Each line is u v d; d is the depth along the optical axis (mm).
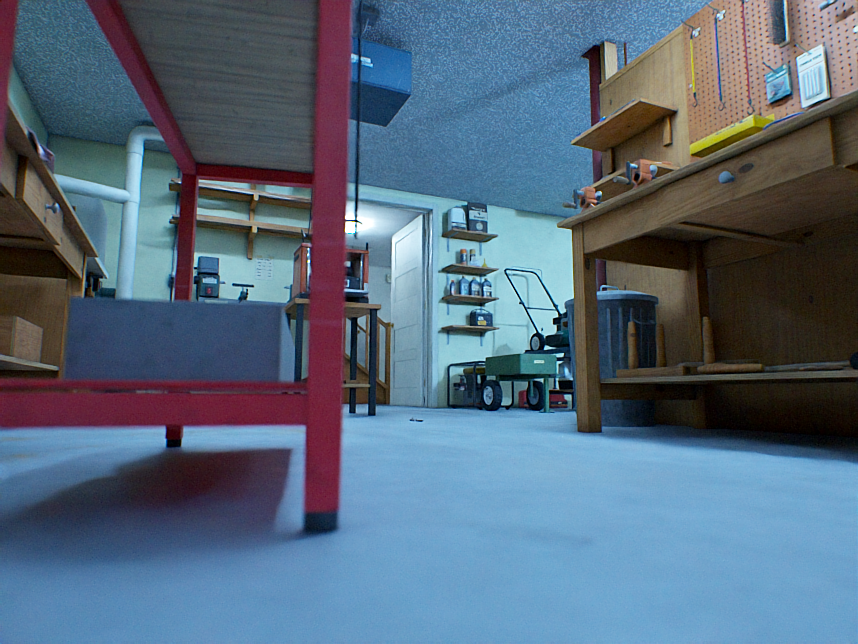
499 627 334
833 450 1431
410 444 1543
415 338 5780
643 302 2491
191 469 1018
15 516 626
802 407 2049
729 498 757
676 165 2647
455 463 1125
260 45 1002
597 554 488
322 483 561
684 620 346
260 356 697
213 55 1032
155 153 4657
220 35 974
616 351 2457
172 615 350
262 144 1401
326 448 566
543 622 342
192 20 936
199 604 368
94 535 545
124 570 438
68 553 484
